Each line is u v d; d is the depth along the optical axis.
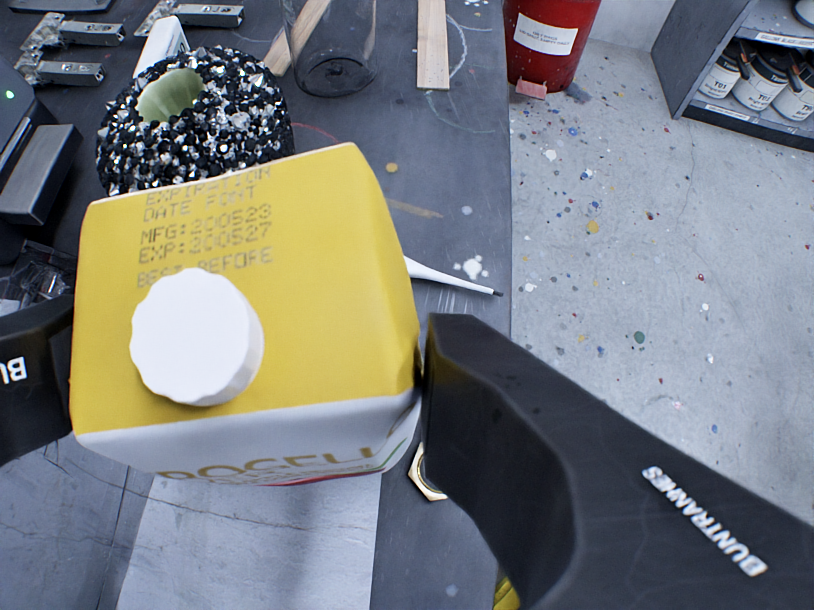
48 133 0.280
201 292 0.072
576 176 1.411
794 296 1.295
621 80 1.586
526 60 1.413
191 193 0.092
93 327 0.079
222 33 0.382
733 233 1.367
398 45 0.372
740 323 1.256
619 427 0.058
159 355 0.069
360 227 0.087
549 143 1.453
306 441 0.086
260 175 0.093
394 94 0.350
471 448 0.075
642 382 1.192
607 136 1.477
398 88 0.353
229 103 0.218
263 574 0.232
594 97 1.541
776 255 1.346
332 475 0.167
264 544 0.238
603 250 1.324
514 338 1.229
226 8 0.372
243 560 0.234
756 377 1.197
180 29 0.313
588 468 0.050
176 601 0.222
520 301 1.264
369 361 0.079
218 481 0.116
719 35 1.159
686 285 1.294
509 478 0.064
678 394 1.181
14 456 0.073
